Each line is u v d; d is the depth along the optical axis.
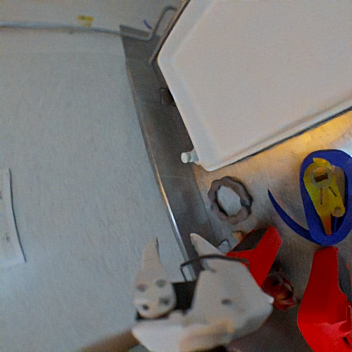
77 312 0.152
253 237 0.192
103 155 0.295
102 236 0.245
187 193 0.311
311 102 0.112
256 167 0.206
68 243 0.200
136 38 0.460
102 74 0.341
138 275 0.060
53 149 0.225
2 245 0.109
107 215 0.265
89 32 0.341
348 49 0.051
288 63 0.115
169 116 0.349
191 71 0.259
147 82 0.342
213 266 0.074
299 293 0.148
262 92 0.161
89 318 0.159
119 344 0.159
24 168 0.176
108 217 0.265
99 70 0.337
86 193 0.251
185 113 0.261
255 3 0.099
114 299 0.207
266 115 0.168
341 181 0.102
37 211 0.178
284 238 0.179
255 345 0.105
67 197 0.225
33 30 0.185
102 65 0.348
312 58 0.088
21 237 0.142
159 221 0.330
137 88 0.315
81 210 0.236
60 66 0.255
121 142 0.330
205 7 0.157
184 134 0.336
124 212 0.289
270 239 0.162
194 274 0.259
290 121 0.142
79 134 0.269
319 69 0.087
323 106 0.100
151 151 0.289
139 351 0.133
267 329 0.125
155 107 0.331
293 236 0.165
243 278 0.057
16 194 0.155
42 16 0.203
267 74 0.145
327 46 0.067
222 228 0.297
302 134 0.136
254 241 0.175
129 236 0.278
